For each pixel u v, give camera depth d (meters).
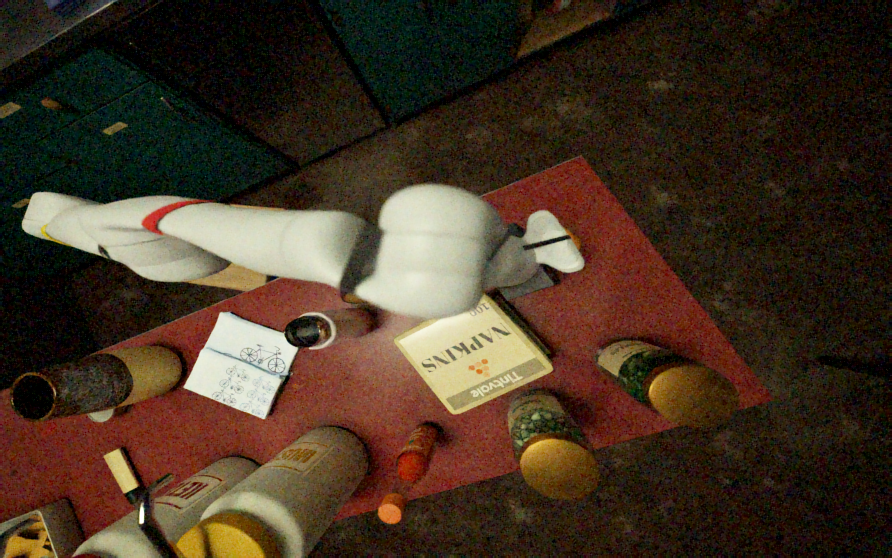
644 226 1.284
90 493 0.558
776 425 1.144
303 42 0.960
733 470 1.155
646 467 1.205
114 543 0.336
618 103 1.347
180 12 0.779
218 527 0.286
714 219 1.241
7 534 0.298
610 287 0.435
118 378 0.448
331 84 1.146
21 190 1.099
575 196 0.454
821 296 1.155
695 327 0.412
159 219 0.226
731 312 1.201
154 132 1.058
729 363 0.401
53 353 1.562
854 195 1.164
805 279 1.168
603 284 0.437
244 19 0.843
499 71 1.429
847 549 1.076
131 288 1.724
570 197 0.455
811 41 1.236
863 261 1.141
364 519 1.381
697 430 1.186
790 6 1.261
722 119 1.268
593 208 0.448
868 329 1.121
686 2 1.334
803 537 1.100
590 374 0.429
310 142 1.412
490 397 0.371
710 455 1.172
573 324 0.439
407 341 0.393
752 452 1.149
